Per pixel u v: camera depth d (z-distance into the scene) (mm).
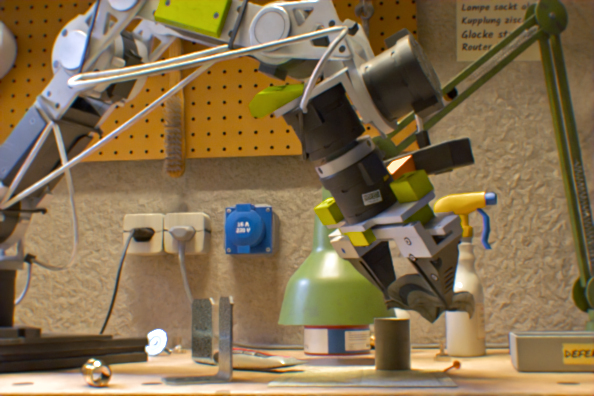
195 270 1167
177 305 1162
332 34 632
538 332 874
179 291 1165
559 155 1046
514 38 1035
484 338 948
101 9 762
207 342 847
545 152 1136
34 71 1220
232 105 1176
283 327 1139
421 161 697
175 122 1158
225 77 1184
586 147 1131
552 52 1070
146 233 1120
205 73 1188
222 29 696
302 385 617
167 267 1172
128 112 1192
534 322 1102
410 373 709
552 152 1135
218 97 1180
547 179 1130
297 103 641
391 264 732
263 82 1176
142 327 1163
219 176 1185
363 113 628
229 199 1178
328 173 656
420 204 621
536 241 1118
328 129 642
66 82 782
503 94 1156
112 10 755
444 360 855
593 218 1114
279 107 657
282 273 1152
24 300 1189
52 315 1181
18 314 1187
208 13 700
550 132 1140
